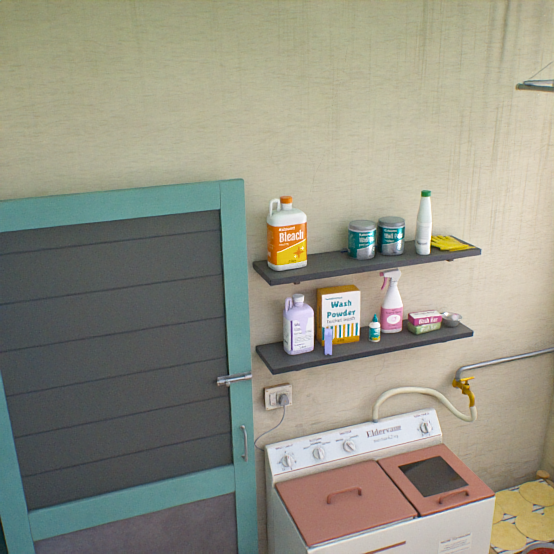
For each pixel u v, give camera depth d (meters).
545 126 2.535
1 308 1.956
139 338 2.141
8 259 1.916
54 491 2.220
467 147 2.444
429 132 2.367
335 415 2.650
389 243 2.304
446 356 2.751
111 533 2.349
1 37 1.804
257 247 2.283
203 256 2.123
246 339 2.264
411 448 2.683
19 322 1.988
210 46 2.004
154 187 1.986
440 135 2.387
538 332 2.890
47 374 2.073
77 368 2.102
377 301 2.535
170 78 1.995
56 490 2.221
